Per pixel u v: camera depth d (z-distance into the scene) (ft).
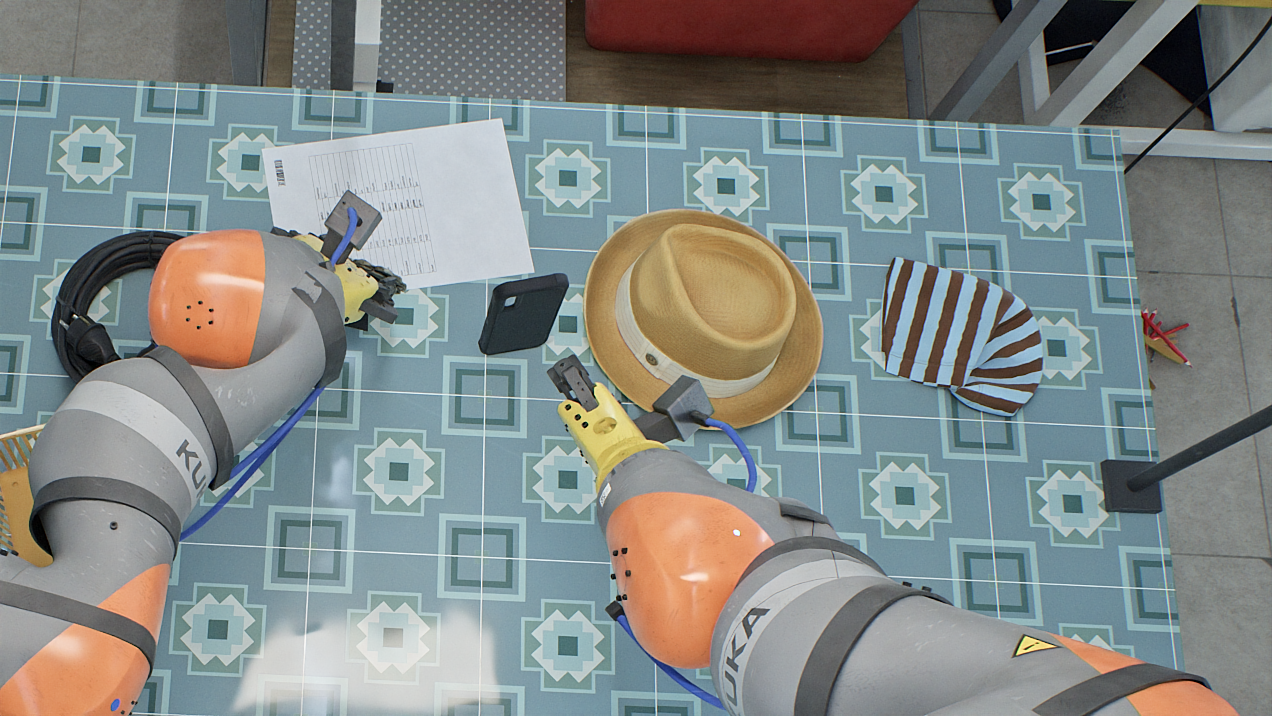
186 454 3.302
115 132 5.072
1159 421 7.680
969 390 4.758
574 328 4.901
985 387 4.765
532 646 4.588
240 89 5.132
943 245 5.021
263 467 4.736
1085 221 5.060
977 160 5.118
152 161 5.043
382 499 4.714
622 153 5.094
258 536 4.669
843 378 4.871
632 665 4.578
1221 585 7.432
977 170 5.107
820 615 2.527
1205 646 7.339
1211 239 7.993
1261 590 7.429
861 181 5.084
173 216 4.985
